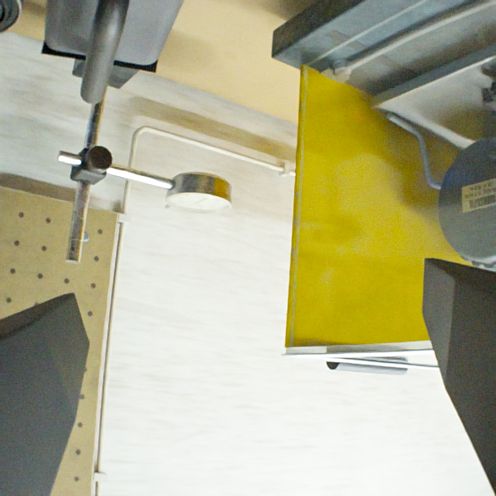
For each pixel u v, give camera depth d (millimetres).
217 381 634
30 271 516
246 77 621
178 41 558
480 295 67
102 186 593
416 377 803
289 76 612
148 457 578
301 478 675
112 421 564
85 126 590
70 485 504
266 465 652
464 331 73
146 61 443
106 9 311
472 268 78
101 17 313
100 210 561
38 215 526
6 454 66
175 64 602
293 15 502
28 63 563
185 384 613
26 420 71
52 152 568
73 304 91
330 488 696
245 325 663
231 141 687
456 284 74
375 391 757
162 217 625
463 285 72
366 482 729
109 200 595
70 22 389
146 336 597
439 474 809
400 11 404
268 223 699
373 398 753
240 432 640
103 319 548
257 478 643
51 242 530
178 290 624
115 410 567
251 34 538
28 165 552
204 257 646
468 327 72
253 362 662
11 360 69
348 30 438
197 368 623
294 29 467
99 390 561
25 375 72
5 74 548
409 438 782
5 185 537
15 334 70
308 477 681
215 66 602
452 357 78
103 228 560
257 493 640
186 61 595
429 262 87
